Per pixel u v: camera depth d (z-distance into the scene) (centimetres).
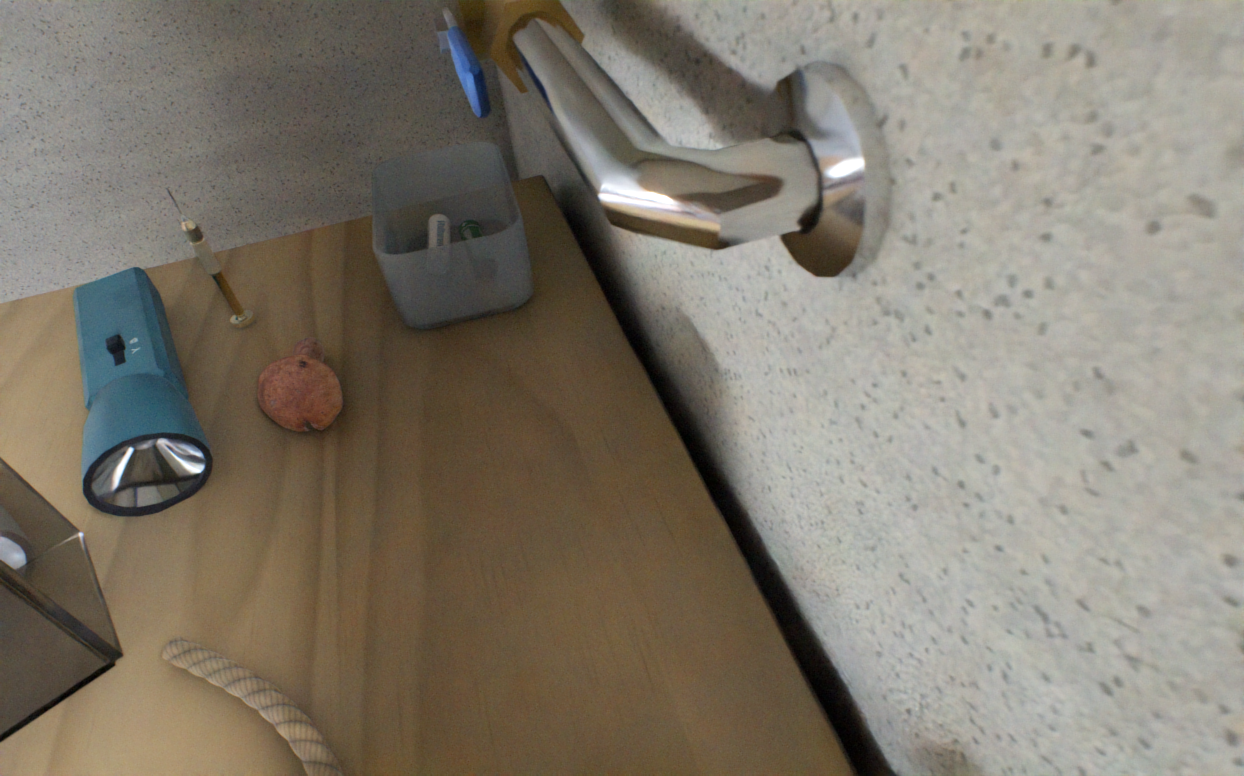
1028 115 9.9
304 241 46.4
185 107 61.8
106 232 66.4
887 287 14.4
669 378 34.7
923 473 15.0
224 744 23.2
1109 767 11.9
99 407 30.0
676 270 28.5
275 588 27.3
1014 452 12.1
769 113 16.1
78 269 67.7
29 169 61.0
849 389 17.2
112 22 56.3
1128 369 9.5
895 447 15.8
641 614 25.2
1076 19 8.8
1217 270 8.0
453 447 31.9
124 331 35.4
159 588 27.8
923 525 15.6
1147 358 9.2
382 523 29.1
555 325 37.6
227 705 24.1
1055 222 10.0
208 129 63.5
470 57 20.8
